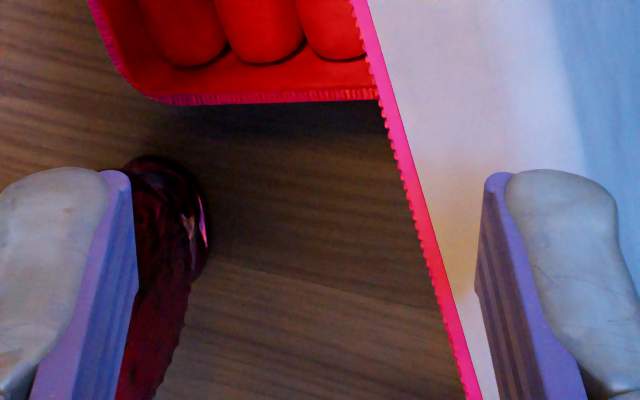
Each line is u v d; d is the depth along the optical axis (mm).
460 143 158
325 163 383
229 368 455
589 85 170
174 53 344
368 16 152
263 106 380
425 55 153
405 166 162
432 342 406
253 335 439
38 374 114
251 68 343
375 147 371
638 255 195
